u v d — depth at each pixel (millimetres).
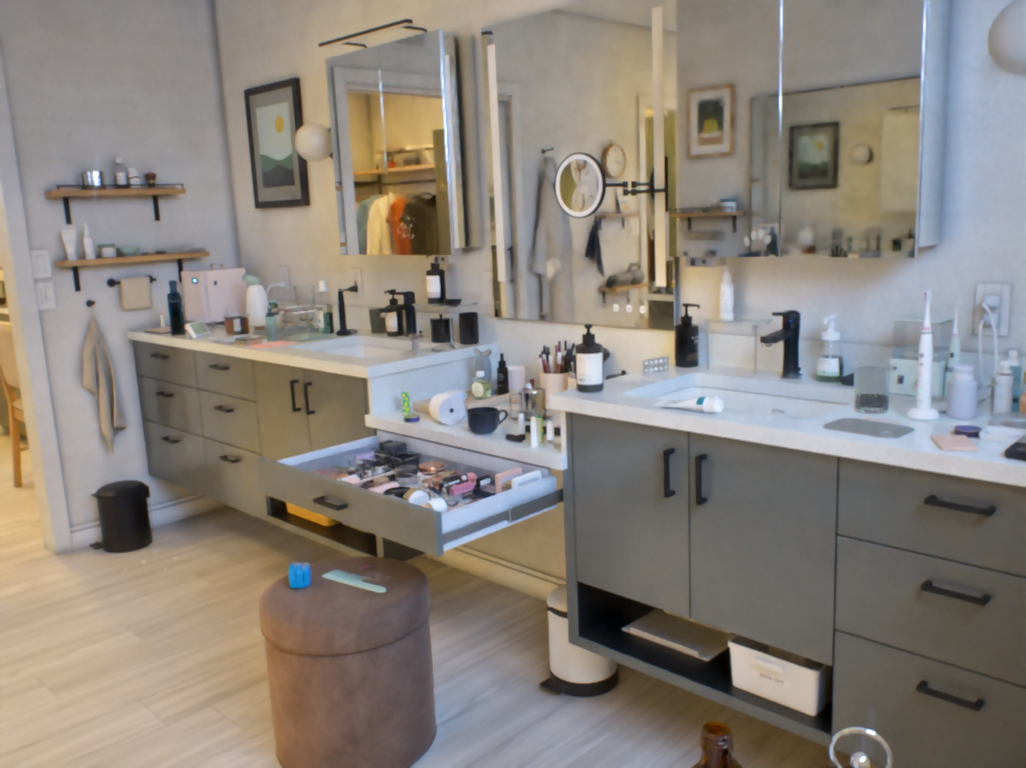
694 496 1979
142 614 3212
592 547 2221
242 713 2537
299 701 2142
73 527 3878
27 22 3562
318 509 2305
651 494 2063
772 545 1860
